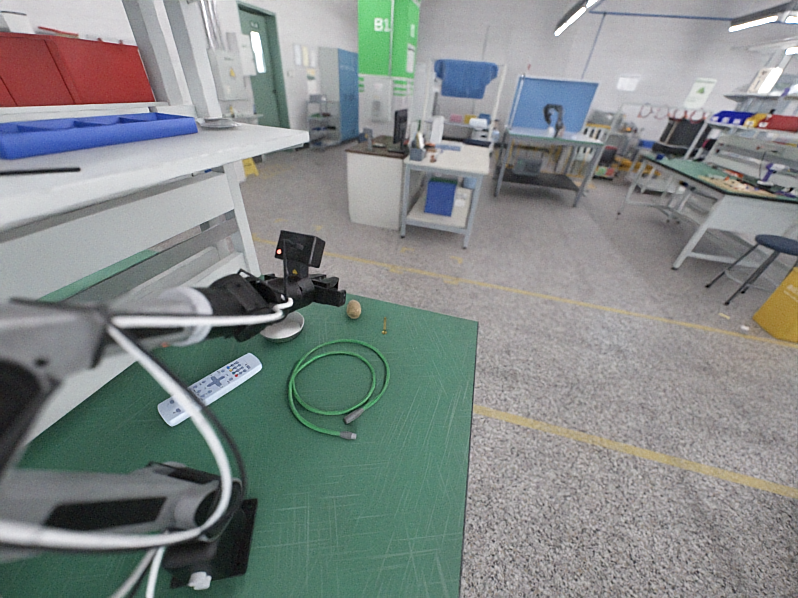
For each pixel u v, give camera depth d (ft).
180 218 2.101
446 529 1.459
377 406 1.983
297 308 1.506
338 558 1.341
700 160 13.684
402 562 1.346
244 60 14.015
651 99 23.466
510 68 24.602
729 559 3.530
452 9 23.477
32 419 0.495
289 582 1.266
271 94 17.758
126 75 1.944
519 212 13.278
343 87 21.671
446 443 1.812
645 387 5.600
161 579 1.243
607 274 9.141
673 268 9.747
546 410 5.036
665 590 3.264
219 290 1.058
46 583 1.207
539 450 4.460
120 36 9.670
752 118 9.790
